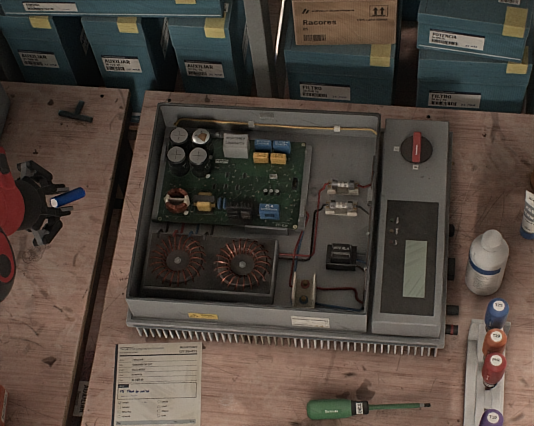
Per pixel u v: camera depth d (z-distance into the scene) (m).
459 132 2.205
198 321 1.992
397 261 1.951
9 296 2.123
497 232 1.926
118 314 2.093
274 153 2.083
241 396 2.010
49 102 2.299
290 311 1.913
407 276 1.937
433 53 2.167
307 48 2.191
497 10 2.066
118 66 2.309
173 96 2.285
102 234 2.178
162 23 2.366
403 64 2.516
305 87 2.299
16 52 2.308
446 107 2.301
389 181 2.018
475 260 1.955
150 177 2.058
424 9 2.078
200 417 1.999
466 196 2.146
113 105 2.285
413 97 2.478
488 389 1.900
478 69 2.172
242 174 2.092
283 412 1.993
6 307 2.114
